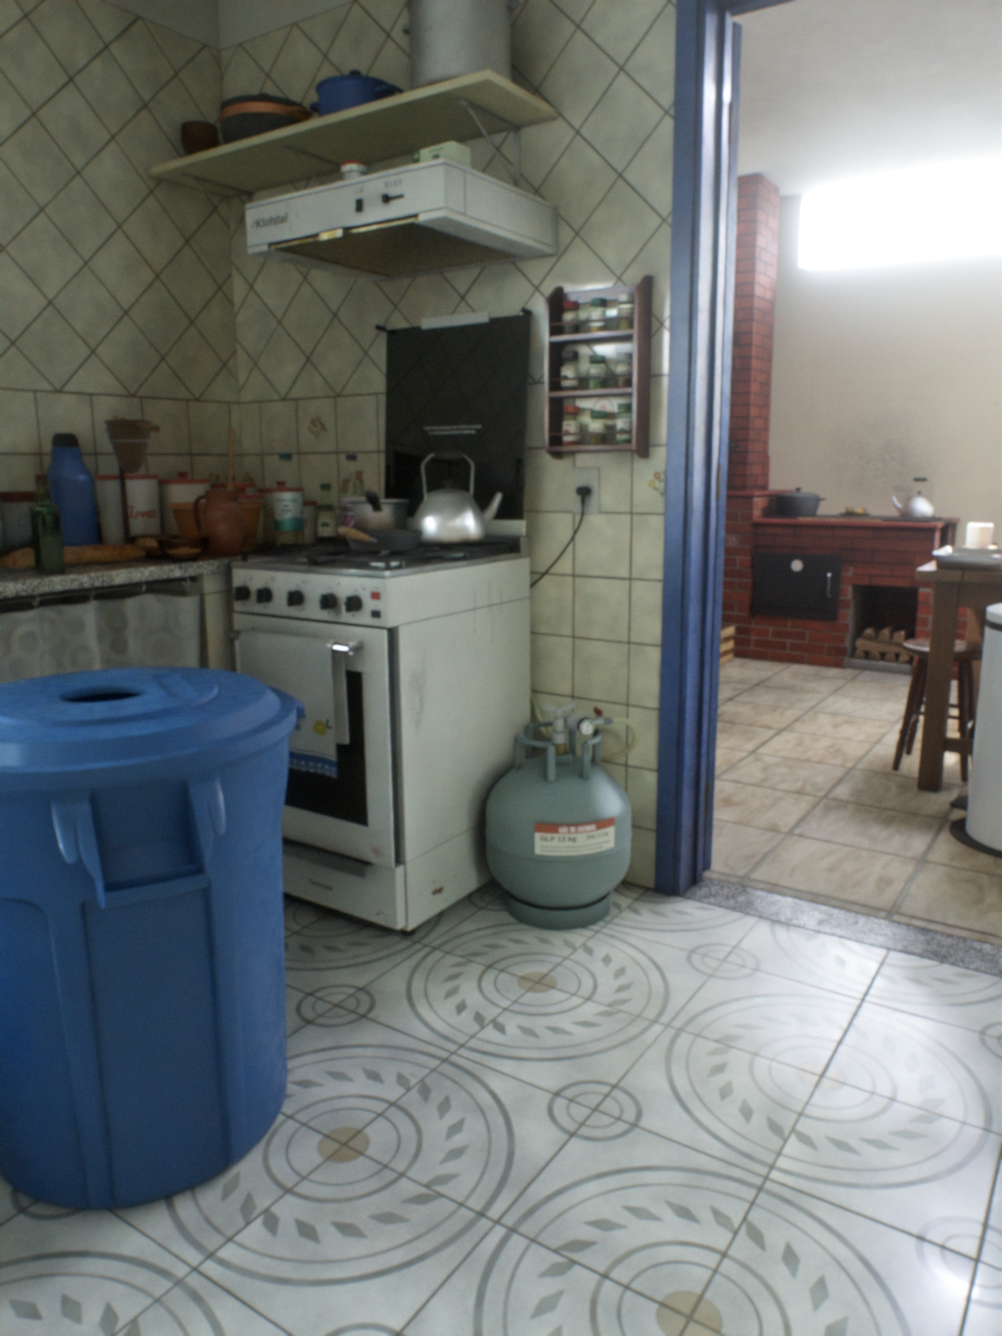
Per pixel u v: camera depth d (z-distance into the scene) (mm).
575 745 2415
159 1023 1365
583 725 2266
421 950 2195
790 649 5350
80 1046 1320
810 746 3771
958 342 5210
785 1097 1666
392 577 2033
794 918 2333
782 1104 1648
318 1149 1547
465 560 2244
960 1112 1619
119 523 2542
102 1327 1218
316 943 2230
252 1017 1491
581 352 2341
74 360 2551
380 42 2503
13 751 1242
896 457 5493
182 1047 1393
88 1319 1230
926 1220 1385
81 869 1262
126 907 1308
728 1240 1355
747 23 3361
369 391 2730
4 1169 1442
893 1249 1333
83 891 1269
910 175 5138
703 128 2083
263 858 1479
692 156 2097
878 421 5513
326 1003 1977
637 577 2364
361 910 2238
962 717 3306
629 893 2481
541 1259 1326
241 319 2962
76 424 2576
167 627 2368
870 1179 1468
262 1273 1304
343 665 2075
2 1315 1234
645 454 2273
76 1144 1374
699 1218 1396
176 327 2805
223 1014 1415
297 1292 1273
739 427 5389
